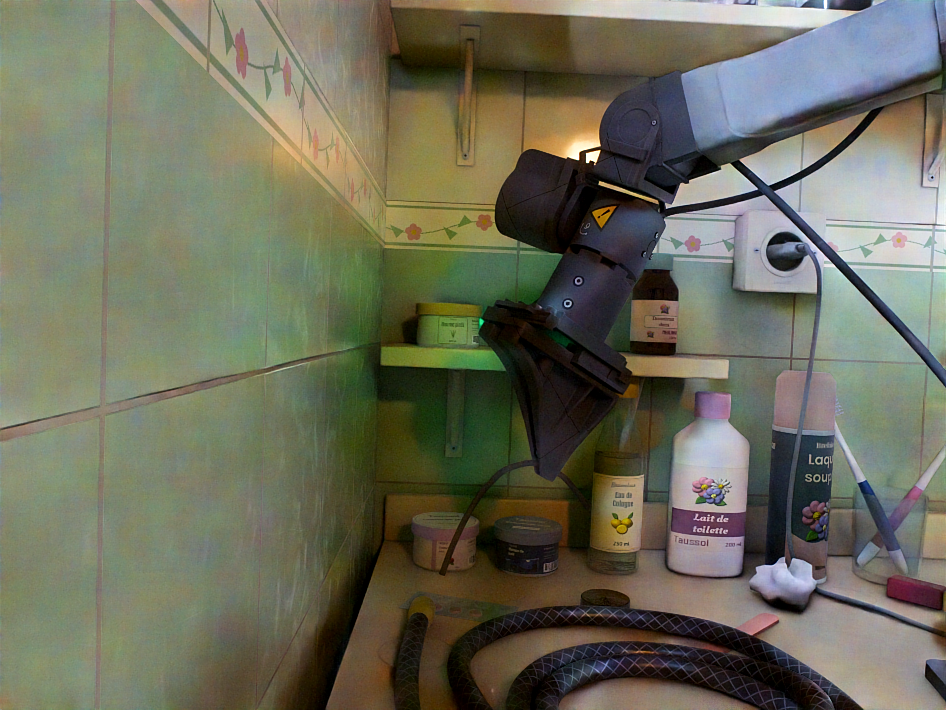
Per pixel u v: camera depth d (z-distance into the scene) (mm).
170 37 209
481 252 808
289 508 387
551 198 563
